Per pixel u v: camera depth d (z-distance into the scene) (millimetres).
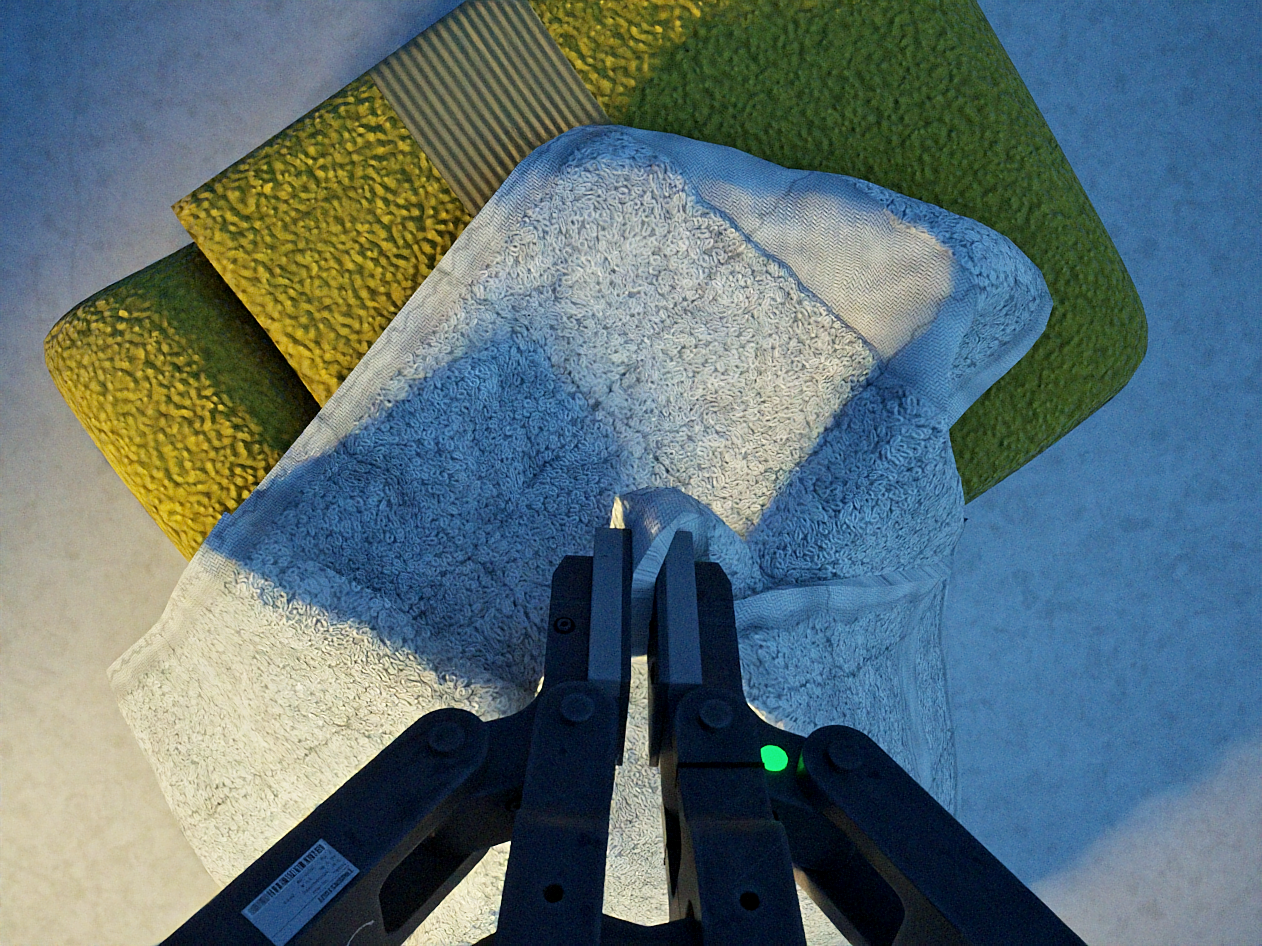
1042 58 292
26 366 280
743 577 197
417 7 279
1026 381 240
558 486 227
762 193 212
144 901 296
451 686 211
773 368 218
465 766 136
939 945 126
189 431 228
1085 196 244
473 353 225
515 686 216
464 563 224
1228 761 314
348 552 228
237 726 249
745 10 228
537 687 221
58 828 292
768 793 136
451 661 211
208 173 279
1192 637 310
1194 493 306
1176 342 302
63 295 280
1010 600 305
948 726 295
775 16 228
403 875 144
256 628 213
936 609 288
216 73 277
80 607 287
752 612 192
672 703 153
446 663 211
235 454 229
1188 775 314
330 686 218
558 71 226
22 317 279
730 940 114
